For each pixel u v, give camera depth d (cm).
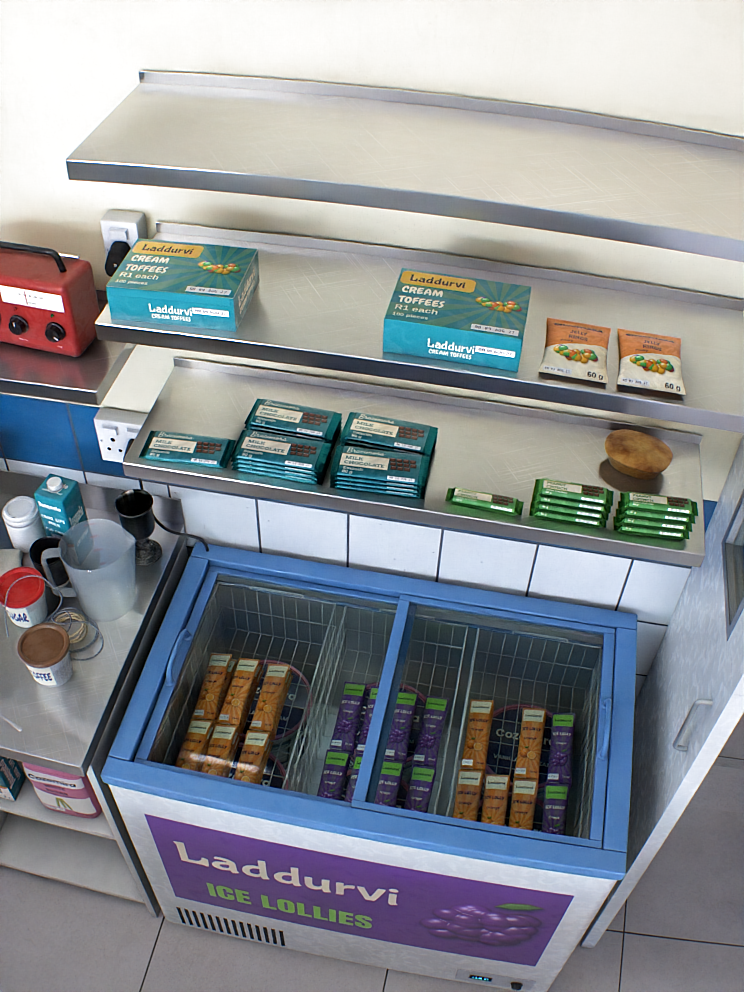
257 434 169.1
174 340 147.0
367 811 178.6
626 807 179.5
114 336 148.6
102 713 186.9
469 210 121.9
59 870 241.8
